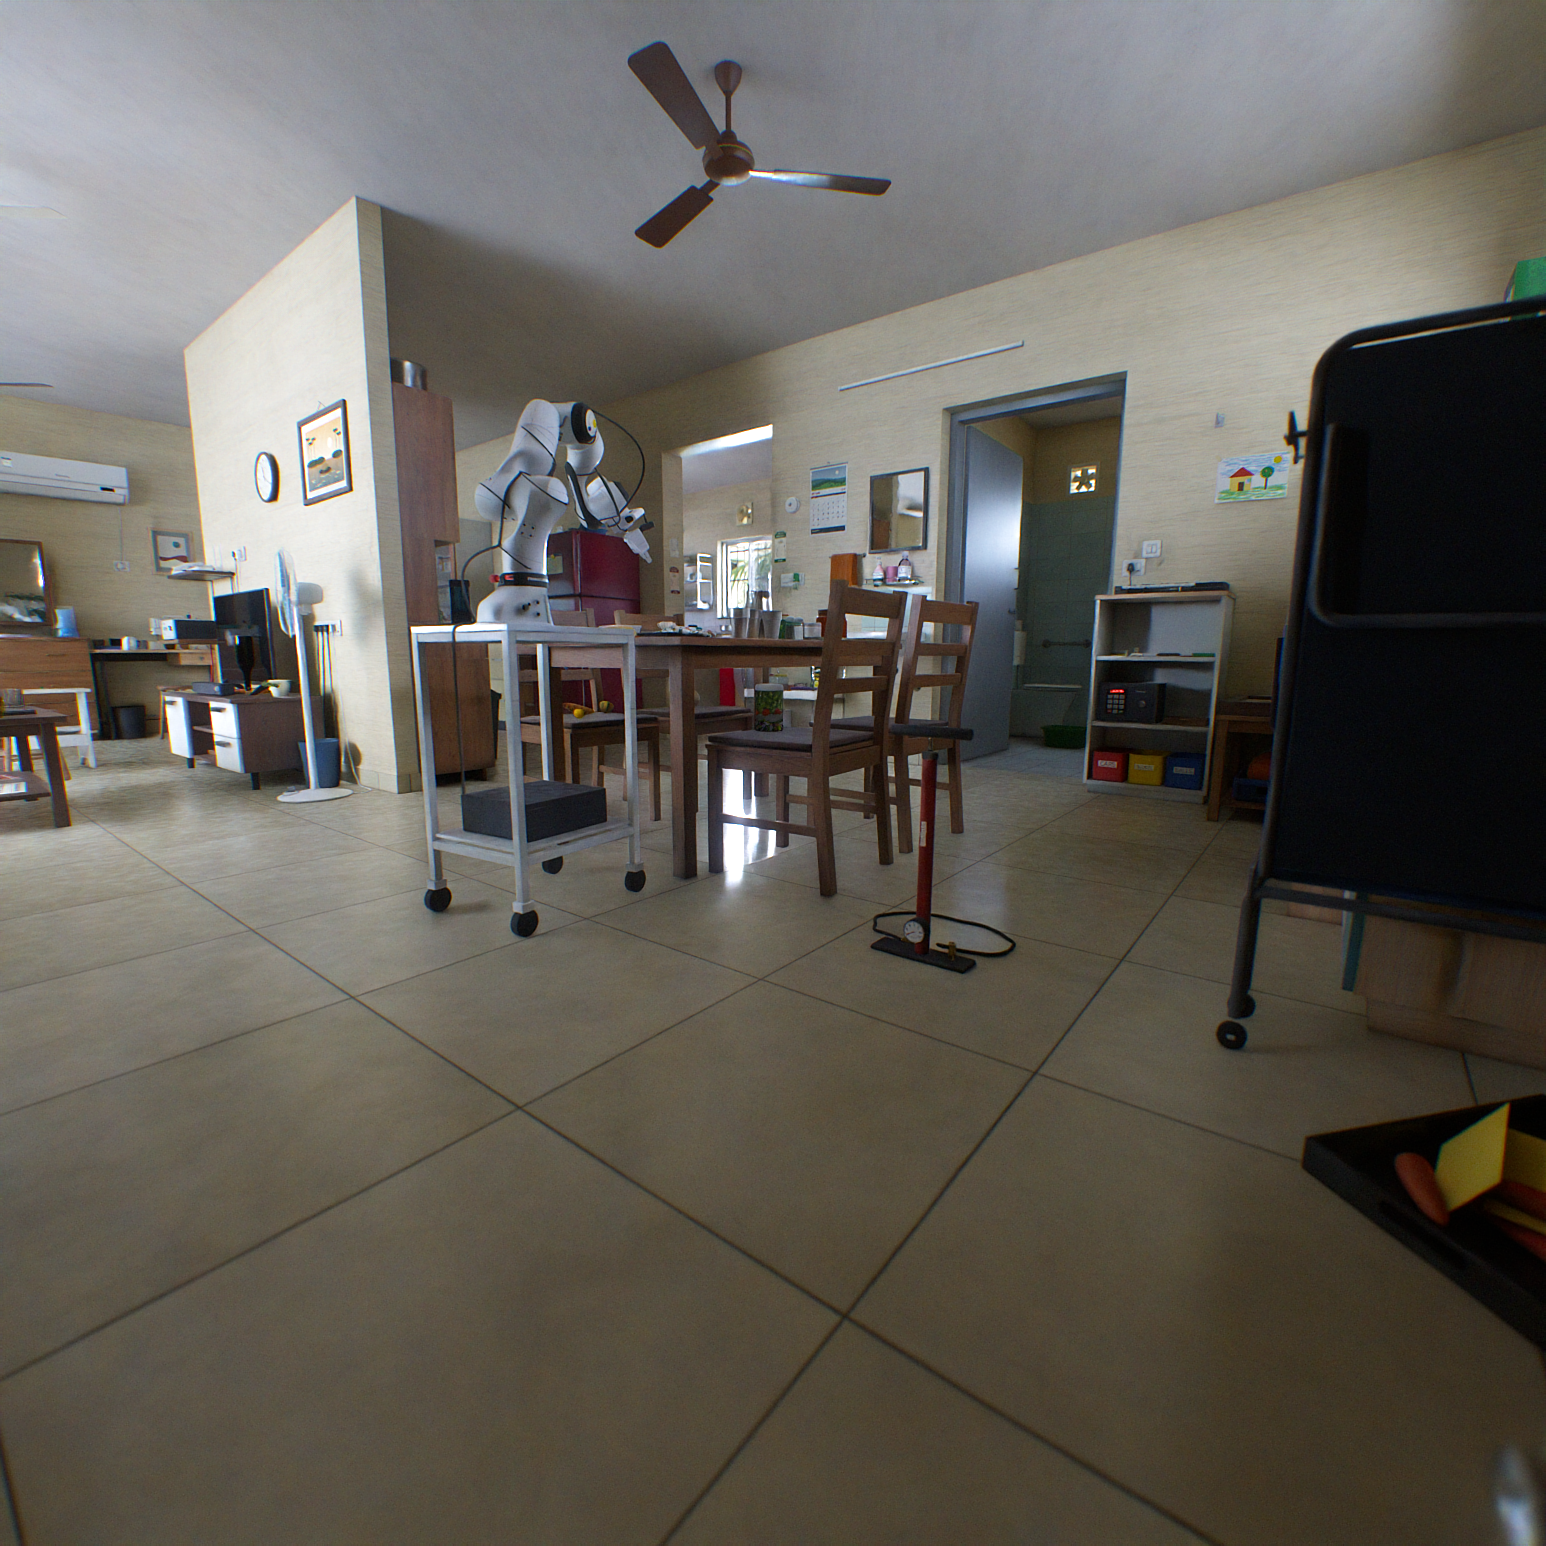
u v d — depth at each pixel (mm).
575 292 4188
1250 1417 665
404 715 3706
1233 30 2342
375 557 3550
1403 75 2496
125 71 2491
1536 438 974
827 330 4691
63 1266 822
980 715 5066
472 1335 752
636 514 2518
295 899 2109
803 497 5018
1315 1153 978
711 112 2765
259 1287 804
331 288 3493
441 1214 919
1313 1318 768
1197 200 3269
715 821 2354
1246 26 2323
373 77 2565
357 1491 603
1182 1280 821
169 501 6536
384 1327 759
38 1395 672
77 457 6010
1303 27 2317
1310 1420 661
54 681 5730
